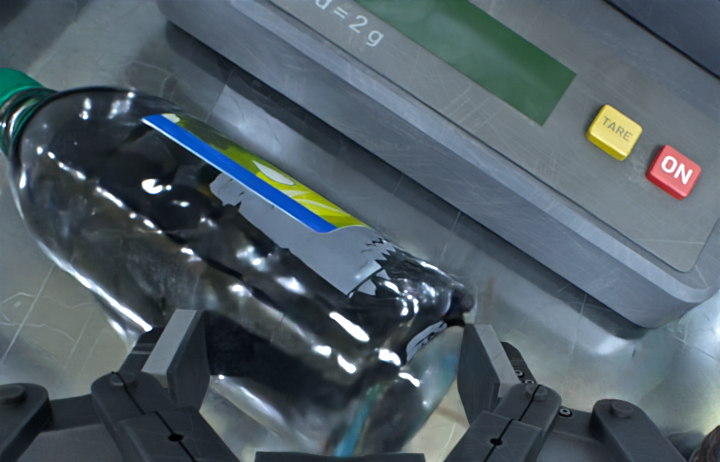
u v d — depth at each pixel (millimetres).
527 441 113
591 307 274
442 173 245
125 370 127
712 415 275
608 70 246
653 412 270
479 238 270
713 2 230
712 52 246
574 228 233
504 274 269
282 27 223
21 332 224
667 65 254
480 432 113
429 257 263
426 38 231
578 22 249
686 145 246
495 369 149
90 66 251
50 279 230
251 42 236
